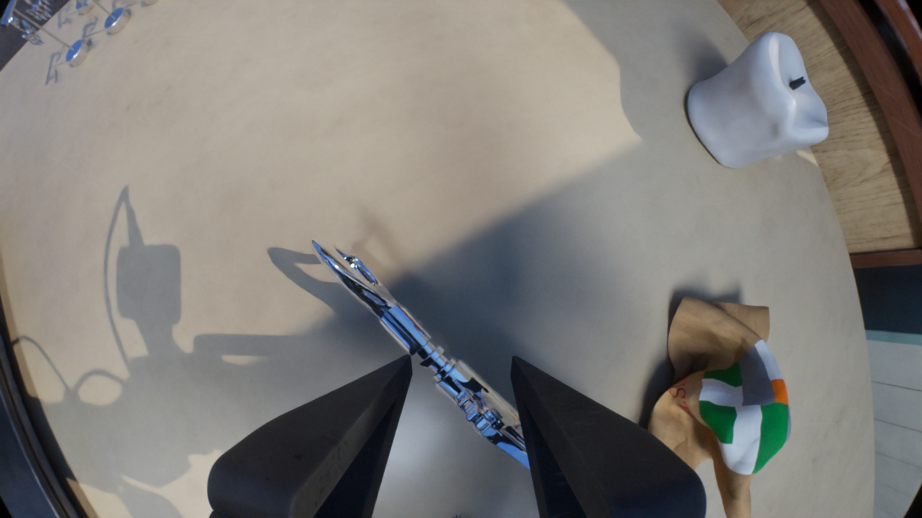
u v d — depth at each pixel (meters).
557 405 0.073
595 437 0.057
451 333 0.147
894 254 0.169
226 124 0.145
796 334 0.167
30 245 0.122
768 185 0.174
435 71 0.157
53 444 0.111
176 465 0.125
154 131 0.140
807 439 0.163
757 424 0.089
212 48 0.148
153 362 0.130
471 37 0.161
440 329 0.146
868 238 0.199
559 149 0.159
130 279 0.132
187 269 0.137
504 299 0.150
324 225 0.146
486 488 0.141
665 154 0.165
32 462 0.088
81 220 0.130
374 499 0.073
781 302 0.167
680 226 0.162
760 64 0.105
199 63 0.146
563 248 0.154
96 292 0.128
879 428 0.217
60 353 0.120
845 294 0.179
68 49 0.135
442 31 0.160
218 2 0.151
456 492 0.140
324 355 0.141
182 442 0.127
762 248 0.168
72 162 0.131
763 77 0.105
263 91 0.148
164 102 0.142
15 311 0.115
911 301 0.190
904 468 0.173
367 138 0.151
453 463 0.141
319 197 0.147
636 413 0.151
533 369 0.097
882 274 0.259
